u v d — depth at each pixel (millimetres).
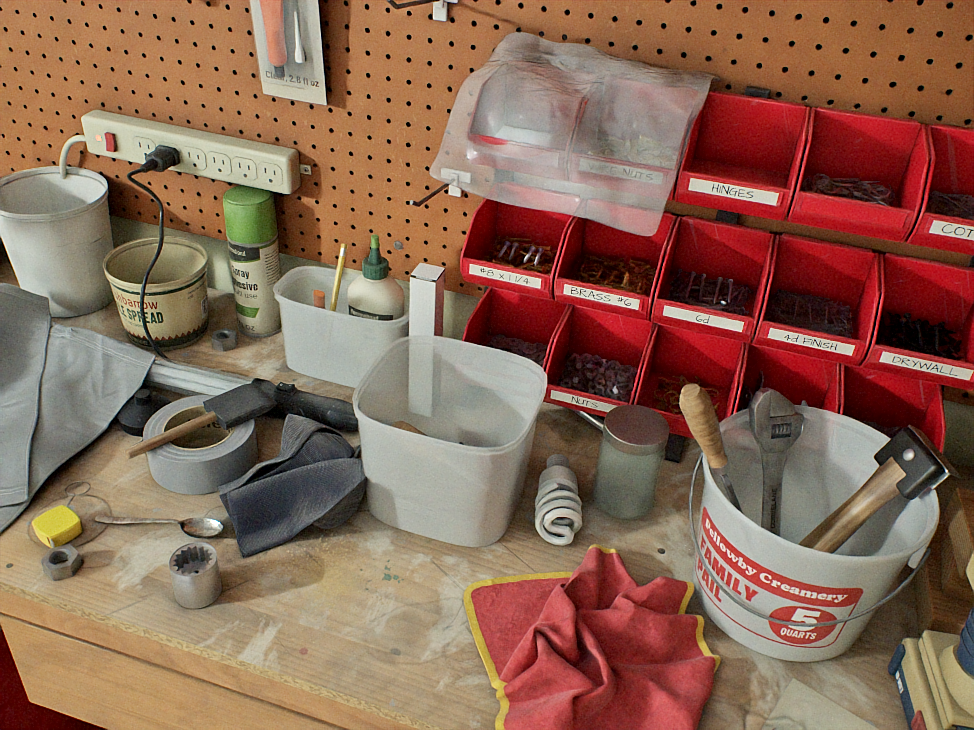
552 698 807
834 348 921
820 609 828
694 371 1137
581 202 1051
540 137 1018
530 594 926
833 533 900
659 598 897
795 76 933
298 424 1022
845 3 884
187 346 1248
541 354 1151
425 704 826
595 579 912
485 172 1100
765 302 935
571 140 905
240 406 1052
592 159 894
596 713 818
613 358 1164
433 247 1182
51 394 1096
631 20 953
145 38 1150
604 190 1064
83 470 1044
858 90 922
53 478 1032
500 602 918
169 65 1160
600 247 1085
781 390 1112
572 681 812
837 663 887
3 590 920
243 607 901
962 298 983
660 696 819
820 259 1008
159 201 1171
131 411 1093
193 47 1135
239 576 932
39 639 982
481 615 904
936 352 951
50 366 1147
